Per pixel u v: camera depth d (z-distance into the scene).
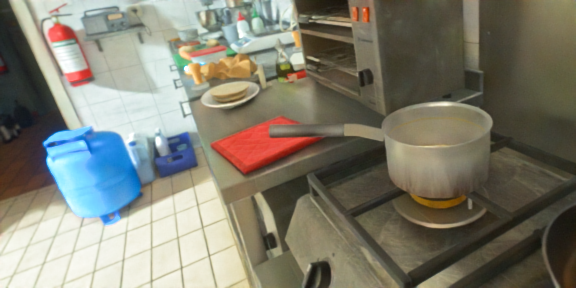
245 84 1.061
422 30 0.726
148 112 2.722
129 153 2.206
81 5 2.363
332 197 0.542
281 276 0.631
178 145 2.853
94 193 1.983
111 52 2.510
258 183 0.637
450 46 0.772
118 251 1.838
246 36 1.890
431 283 0.427
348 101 0.919
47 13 2.294
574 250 0.371
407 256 0.472
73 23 2.369
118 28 2.390
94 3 2.392
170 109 2.789
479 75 0.826
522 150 0.603
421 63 0.748
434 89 0.784
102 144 1.993
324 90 1.036
